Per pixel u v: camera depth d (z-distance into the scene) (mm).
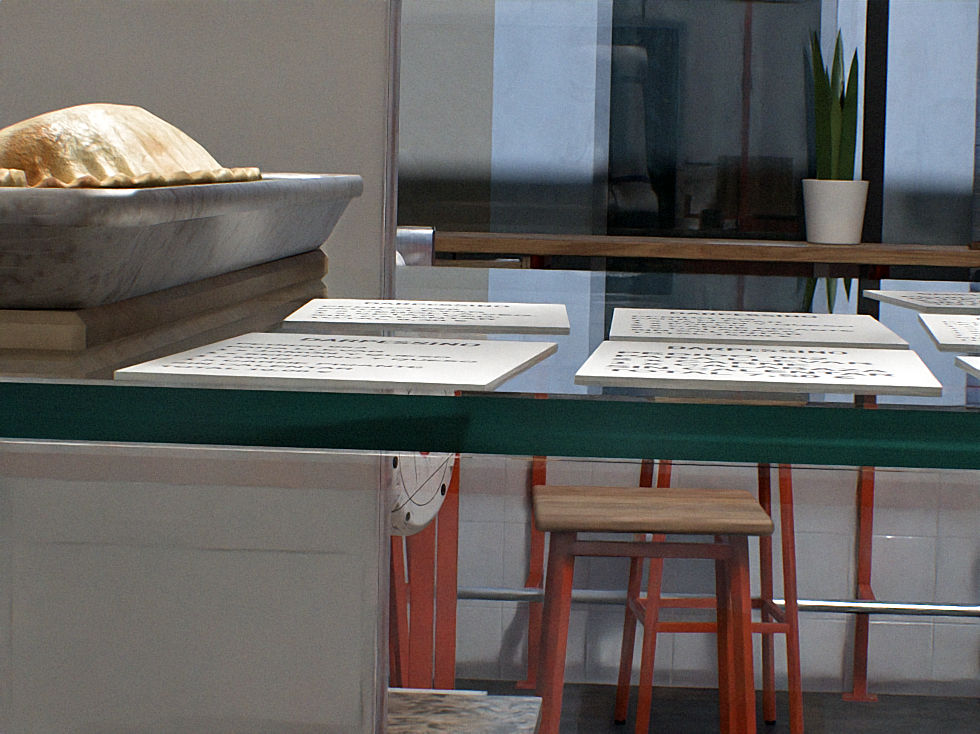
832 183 5772
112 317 441
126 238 421
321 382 393
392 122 972
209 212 470
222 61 943
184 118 945
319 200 613
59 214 410
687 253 5648
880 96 6071
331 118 942
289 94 942
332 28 939
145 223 419
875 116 6076
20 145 580
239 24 941
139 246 431
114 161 591
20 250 416
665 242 5659
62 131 586
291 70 941
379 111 941
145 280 454
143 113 614
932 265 5611
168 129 617
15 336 421
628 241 5663
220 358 425
